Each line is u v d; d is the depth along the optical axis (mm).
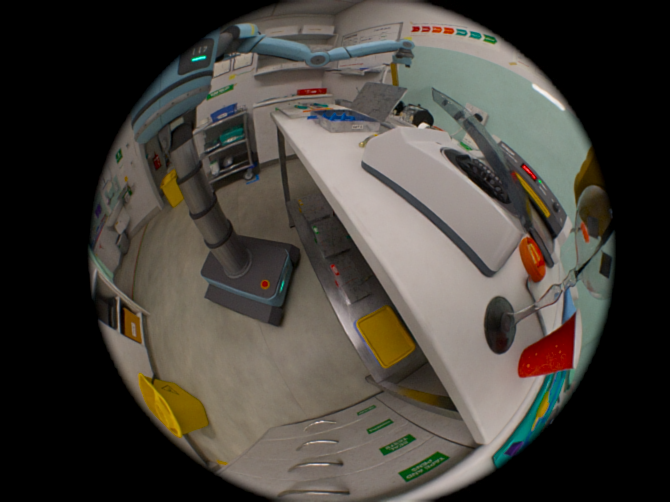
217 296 792
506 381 89
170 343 561
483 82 233
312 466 115
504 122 306
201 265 1002
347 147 303
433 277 163
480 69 175
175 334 630
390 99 328
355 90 993
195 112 190
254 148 1717
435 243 188
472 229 163
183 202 1365
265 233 1242
